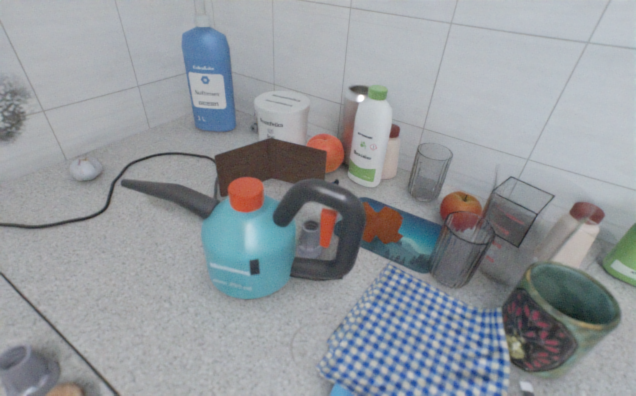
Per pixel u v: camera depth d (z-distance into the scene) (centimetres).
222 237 40.5
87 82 69.8
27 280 45.4
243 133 84.2
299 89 82.1
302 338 41.0
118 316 41.9
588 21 48.2
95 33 67.9
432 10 58.2
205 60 73.4
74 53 66.1
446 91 63.2
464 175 69.0
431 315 44.1
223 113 81.0
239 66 89.5
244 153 61.5
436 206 64.3
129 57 75.1
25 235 52.0
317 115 82.8
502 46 55.0
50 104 65.8
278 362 38.4
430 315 44.1
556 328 33.6
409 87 66.8
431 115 67.0
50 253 49.4
